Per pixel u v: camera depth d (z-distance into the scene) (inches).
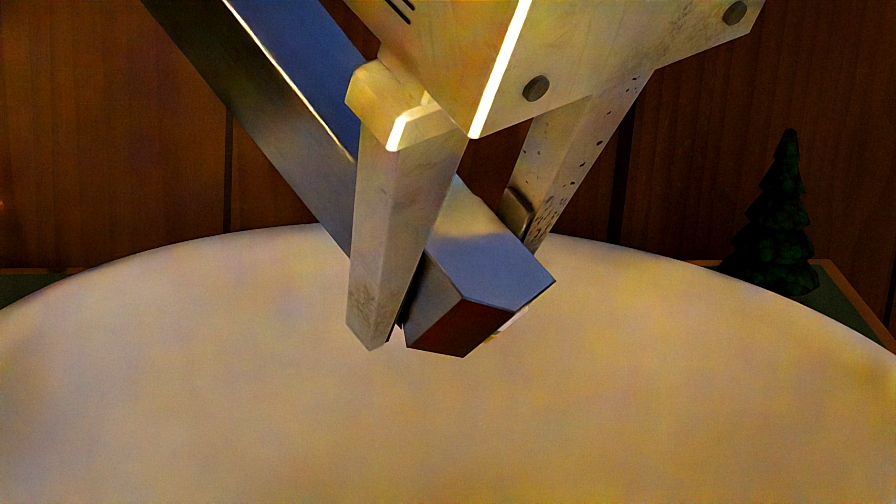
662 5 16.38
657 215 51.27
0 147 47.41
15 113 47.11
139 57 47.05
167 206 48.80
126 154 48.03
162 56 47.13
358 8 16.56
